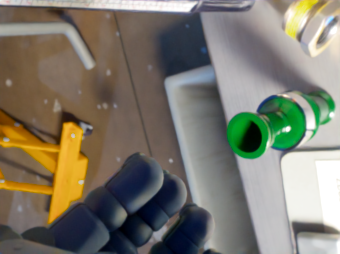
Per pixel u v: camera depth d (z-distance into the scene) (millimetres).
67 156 1871
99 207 141
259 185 417
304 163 382
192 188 1201
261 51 391
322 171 372
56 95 2007
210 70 1098
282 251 415
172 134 1639
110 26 1729
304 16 327
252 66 399
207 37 422
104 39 1761
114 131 1822
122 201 143
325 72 361
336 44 352
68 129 1820
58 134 2051
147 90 1673
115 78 1763
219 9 357
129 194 143
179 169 1649
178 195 159
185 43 1530
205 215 166
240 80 409
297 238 385
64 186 1922
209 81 1156
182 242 162
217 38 416
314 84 368
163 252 162
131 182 144
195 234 163
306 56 368
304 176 384
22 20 2058
